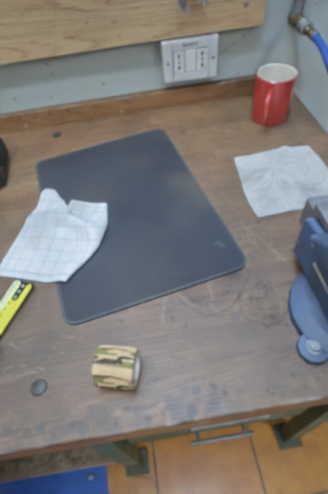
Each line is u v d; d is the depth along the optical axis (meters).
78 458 0.945
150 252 0.537
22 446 0.387
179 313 0.473
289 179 0.617
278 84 0.647
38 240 0.565
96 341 0.458
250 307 0.470
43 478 1.126
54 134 0.766
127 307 0.483
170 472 1.118
